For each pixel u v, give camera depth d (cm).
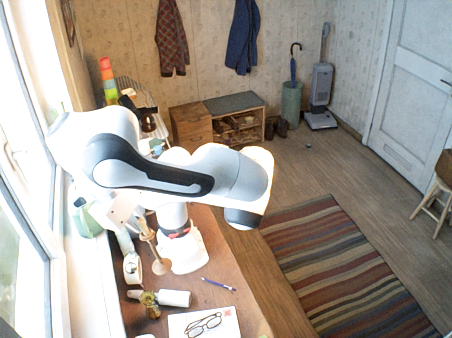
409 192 261.6
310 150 316.0
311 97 342.8
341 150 313.8
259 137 327.5
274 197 267.7
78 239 109.3
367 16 263.6
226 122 317.4
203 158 65.4
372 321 175.9
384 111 280.9
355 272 205.3
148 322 100.7
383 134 289.7
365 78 292.5
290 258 218.4
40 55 111.6
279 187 276.8
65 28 151.7
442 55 203.7
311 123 342.2
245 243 232.3
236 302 105.9
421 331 164.7
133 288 111.3
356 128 326.4
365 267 207.4
